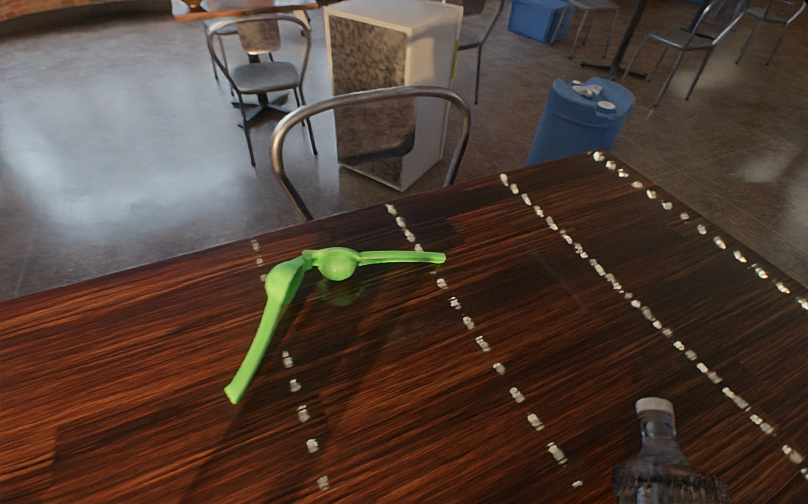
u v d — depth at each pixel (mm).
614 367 452
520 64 3575
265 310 492
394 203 650
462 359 454
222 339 460
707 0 4112
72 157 2294
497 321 492
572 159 767
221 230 1889
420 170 2191
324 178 2214
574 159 767
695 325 497
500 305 510
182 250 1787
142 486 350
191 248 1798
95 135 2478
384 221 618
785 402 426
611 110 1546
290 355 449
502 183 701
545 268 559
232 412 401
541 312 504
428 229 608
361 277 536
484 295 521
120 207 1986
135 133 2507
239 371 414
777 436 399
